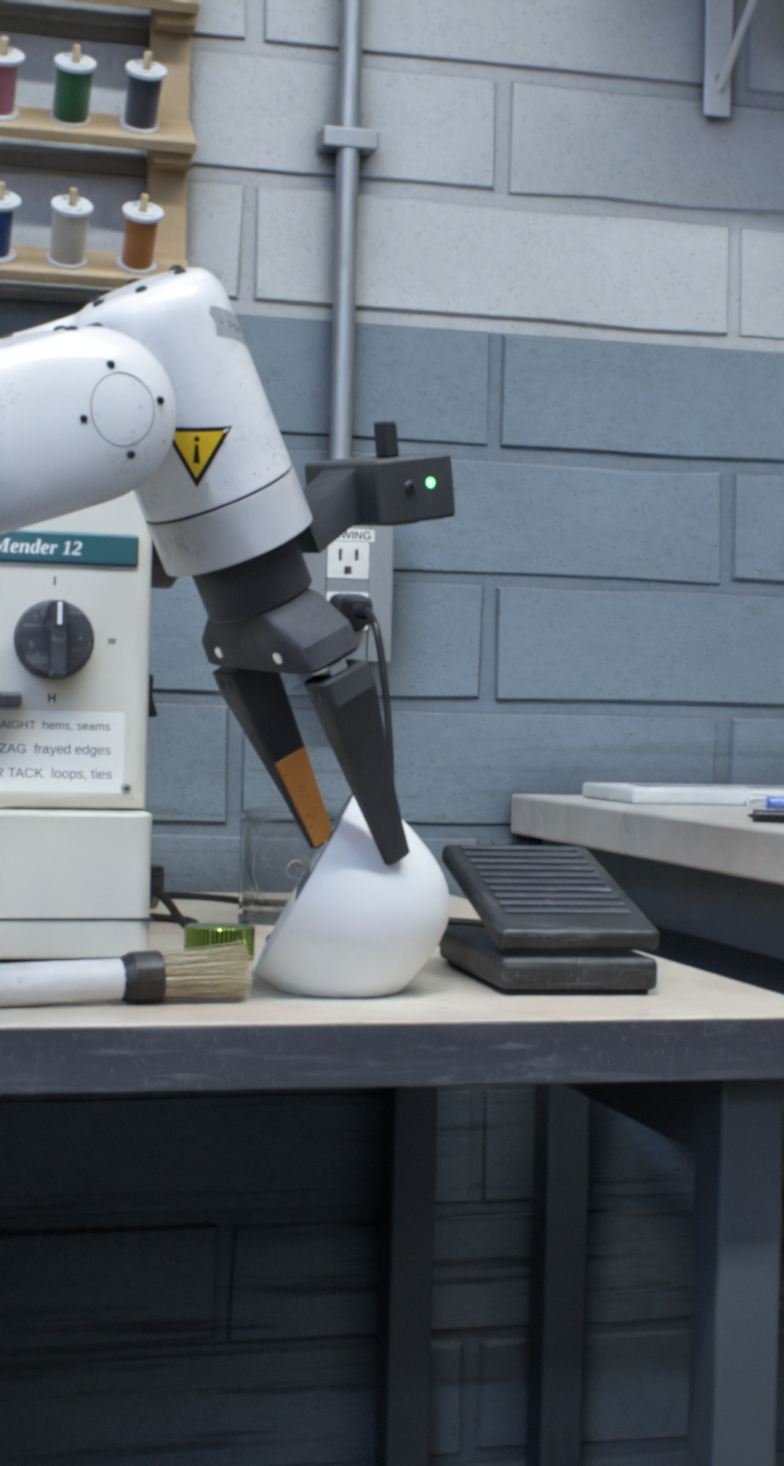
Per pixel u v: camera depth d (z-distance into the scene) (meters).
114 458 0.943
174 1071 1.015
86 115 1.651
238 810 1.742
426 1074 1.046
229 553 1.042
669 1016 1.083
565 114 1.801
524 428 1.795
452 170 1.777
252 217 1.739
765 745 1.853
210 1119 1.738
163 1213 1.732
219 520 1.037
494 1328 1.803
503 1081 1.056
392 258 1.765
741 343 1.846
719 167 1.836
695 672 1.836
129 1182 1.722
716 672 1.841
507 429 1.792
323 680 1.059
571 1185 1.754
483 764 1.791
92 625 1.240
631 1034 1.073
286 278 1.743
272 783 1.747
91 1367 1.715
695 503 1.835
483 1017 1.062
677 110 1.826
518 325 1.796
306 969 1.108
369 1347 1.773
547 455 1.804
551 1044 1.062
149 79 1.636
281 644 1.056
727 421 1.841
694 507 1.835
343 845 1.098
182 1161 1.732
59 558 1.232
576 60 1.802
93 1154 1.714
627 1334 1.831
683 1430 1.843
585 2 1.804
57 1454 1.710
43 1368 1.706
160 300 1.009
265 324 1.740
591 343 1.809
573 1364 1.757
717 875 1.454
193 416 1.022
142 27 1.712
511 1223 1.803
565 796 1.767
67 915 1.216
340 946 1.098
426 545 1.776
